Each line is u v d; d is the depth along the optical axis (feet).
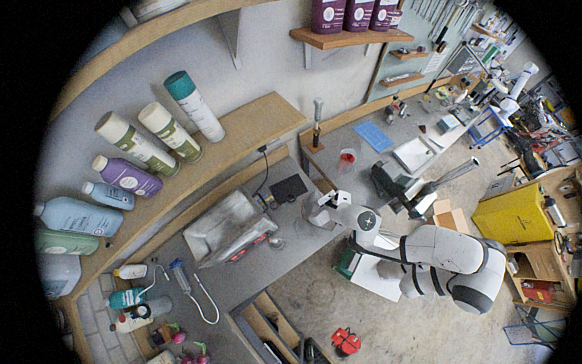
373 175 2.667
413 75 2.454
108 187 0.888
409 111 3.409
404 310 4.645
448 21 1.380
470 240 0.841
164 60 0.695
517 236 3.817
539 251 2.949
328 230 2.533
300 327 4.475
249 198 1.716
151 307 1.996
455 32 1.783
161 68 0.725
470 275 0.861
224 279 2.253
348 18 0.918
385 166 2.373
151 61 0.639
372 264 2.948
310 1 0.841
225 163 1.298
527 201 3.159
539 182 3.075
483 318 4.376
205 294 2.161
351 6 0.810
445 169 6.409
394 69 2.212
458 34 1.869
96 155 0.775
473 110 3.628
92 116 0.580
